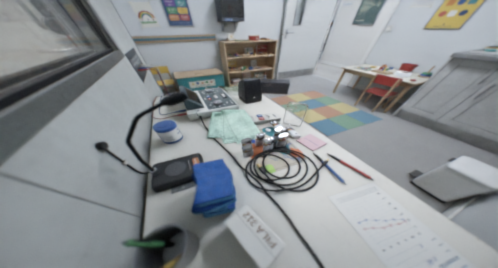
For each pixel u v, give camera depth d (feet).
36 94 0.713
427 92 5.050
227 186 0.882
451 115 4.759
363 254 0.903
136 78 2.442
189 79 7.309
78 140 0.858
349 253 0.908
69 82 0.930
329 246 0.937
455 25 5.155
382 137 5.067
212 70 8.130
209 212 0.885
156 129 1.557
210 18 6.896
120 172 1.110
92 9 1.731
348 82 9.913
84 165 0.832
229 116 2.199
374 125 5.672
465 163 2.895
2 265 0.432
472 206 2.717
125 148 1.303
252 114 2.338
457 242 0.948
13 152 0.535
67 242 0.610
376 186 1.278
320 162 1.510
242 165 1.487
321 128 5.514
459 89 4.452
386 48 7.048
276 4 7.476
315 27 8.793
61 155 0.728
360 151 4.518
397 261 0.873
